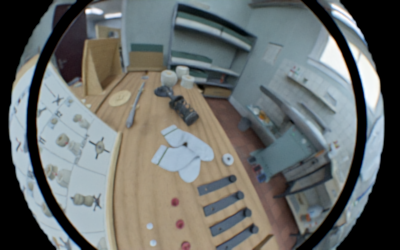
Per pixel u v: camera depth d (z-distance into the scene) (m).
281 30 0.902
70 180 0.072
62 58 0.449
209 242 0.126
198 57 1.520
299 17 0.502
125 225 0.113
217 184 0.231
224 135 0.387
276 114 1.374
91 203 0.090
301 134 0.707
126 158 0.226
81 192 0.082
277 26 0.931
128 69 1.474
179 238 0.125
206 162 0.283
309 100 0.826
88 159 0.130
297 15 0.509
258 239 0.125
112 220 0.104
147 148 0.268
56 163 0.055
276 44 1.094
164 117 0.382
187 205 0.185
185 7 0.897
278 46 1.074
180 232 0.136
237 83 2.247
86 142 0.138
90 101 0.333
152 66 1.679
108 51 0.399
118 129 0.282
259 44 1.418
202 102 0.540
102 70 0.437
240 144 1.496
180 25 1.035
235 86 2.257
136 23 1.065
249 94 1.931
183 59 1.484
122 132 0.280
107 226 0.087
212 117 0.458
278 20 0.855
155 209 0.161
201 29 1.143
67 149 0.087
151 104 0.423
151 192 0.186
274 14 0.854
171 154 0.271
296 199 0.662
